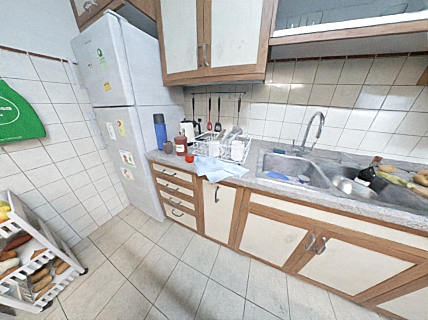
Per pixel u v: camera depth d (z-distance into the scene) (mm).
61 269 709
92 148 987
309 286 752
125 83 646
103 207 1146
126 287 734
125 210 1353
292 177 887
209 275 828
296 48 606
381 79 597
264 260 807
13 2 514
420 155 636
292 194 501
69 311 608
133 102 717
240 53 610
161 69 854
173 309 656
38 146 695
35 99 649
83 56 696
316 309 649
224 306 675
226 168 667
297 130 901
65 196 859
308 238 575
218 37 619
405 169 678
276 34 511
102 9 593
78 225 961
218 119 1085
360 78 635
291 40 501
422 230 341
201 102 1153
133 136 786
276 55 715
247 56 603
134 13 637
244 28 556
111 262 862
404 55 527
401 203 478
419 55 507
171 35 717
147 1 632
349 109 712
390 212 376
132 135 787
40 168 717
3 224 438
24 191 666
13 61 554
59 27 670
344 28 415
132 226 1170
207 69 711
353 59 617
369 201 426
